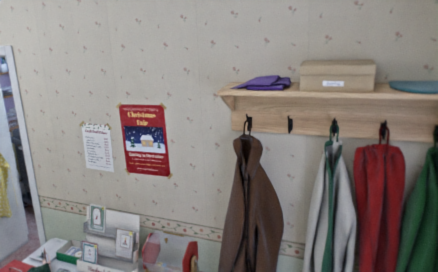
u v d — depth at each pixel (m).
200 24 1.764
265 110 1.715
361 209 1.587
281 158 1.761
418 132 1.470
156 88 1.957
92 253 2.132
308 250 1.690
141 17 1.888
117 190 2.257
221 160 1.901
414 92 1.277
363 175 1.550
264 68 1.687
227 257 1.861
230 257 1.830
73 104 2.232
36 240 3.881
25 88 2.370
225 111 1.822
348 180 1.613
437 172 1.417
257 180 1.731
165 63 1.897
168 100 1.944
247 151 1.761
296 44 1.601
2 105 3.500
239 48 1.713
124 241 2.074
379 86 1.430
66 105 2.258
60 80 2.227
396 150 1.441
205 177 1.967
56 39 2.161
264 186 1.744
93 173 2.306
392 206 1.506
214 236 2.038
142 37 1.915
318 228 1.645
